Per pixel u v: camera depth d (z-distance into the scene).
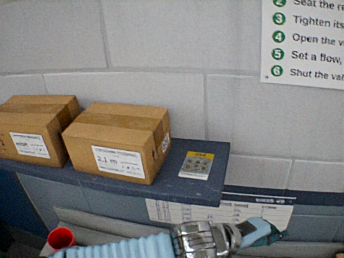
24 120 0.629
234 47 0.576
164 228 0.975
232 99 0.646
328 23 0.480
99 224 1.052
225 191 0.817
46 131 0.609
